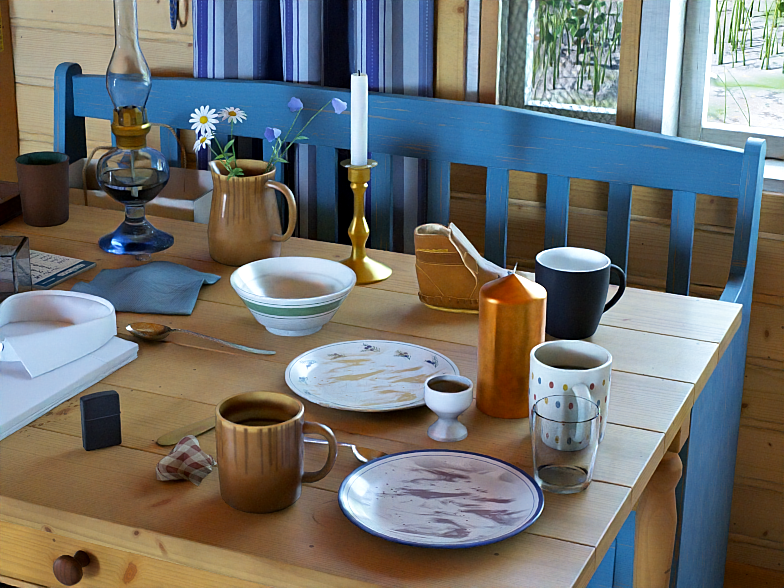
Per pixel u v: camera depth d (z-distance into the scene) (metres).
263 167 2.090
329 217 2.561
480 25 2.559
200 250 2.125
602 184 2.537
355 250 2.027
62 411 1.637
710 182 2.282
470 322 1.887
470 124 2.403
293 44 2.543
